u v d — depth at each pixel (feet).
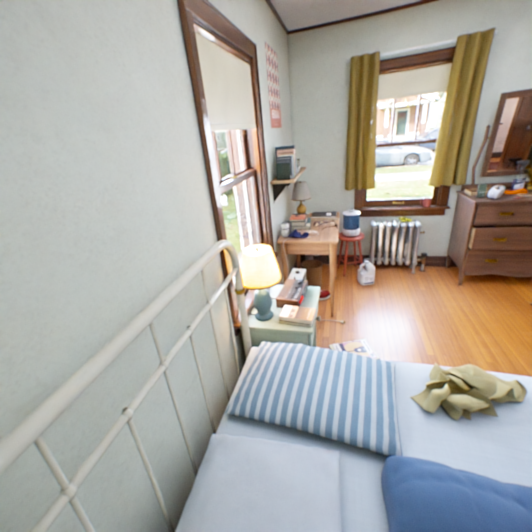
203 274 3.414
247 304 5.564
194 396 3.855
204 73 3.971
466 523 2.192
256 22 6.145
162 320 3.139
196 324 3.231
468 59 8.191
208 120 3.961
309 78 9.599
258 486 2.618
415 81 8.961
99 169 2.292
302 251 8.131
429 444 3.163
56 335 1.980
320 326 8.425
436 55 8.551
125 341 2.139
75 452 2.154
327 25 8.899
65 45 2.021
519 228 8.345
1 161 1.657
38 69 1.849
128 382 2.654
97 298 2.299
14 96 1.721
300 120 10.191
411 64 8.766
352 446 3.213
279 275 4.930
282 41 8.617
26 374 1.807
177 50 3.316
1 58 1.665
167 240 3.200
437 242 10.753
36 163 1.834
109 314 2.421
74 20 2.089
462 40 7.971
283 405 3.454
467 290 9.380
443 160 9.338
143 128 2.780
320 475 2.748
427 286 9.818
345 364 3.872
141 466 2.861
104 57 2.332
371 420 3.191
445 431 3.277
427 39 8.502
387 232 10.312
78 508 1.856
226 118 4.730
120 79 2.492
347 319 8.599
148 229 2.883
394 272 10.923
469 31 8.240
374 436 3.075
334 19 8.678
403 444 3.185
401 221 10.278
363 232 11.287
